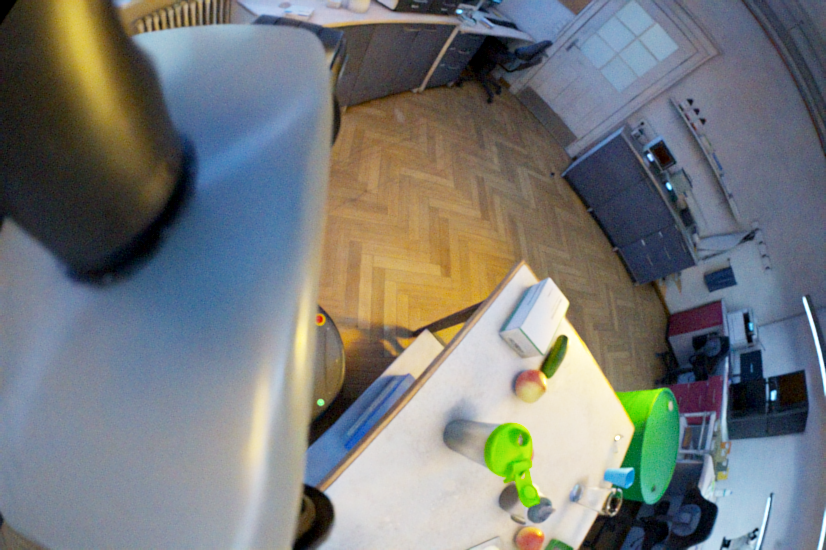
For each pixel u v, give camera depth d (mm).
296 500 68
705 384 2004
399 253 1623
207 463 54
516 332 657
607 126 2409
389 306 1517
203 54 76
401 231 1666
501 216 2079
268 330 72
